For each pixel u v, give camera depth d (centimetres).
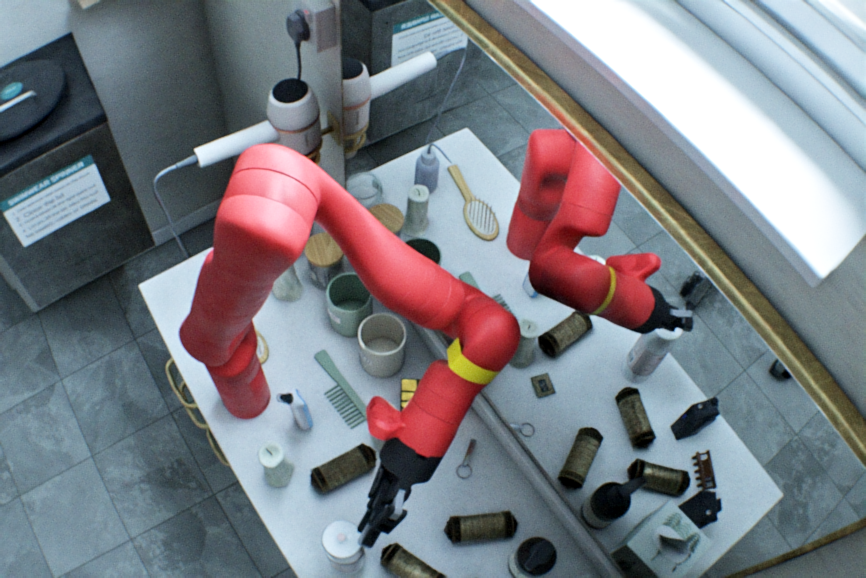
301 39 105.6
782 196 50.6
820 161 53.3
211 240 236.9
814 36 53.2
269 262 65.9
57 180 140.1
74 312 217.5
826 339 51.0
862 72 50.5
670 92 55.6
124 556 177.7
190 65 185.7
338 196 70.0
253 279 70.8
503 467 124.5
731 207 54.6
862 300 45.9
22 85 134.9
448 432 85.8
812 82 54.4
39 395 200.5
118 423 199.1
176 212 229.3
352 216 71.6
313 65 121.9
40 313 216.0
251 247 63.4
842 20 51.3
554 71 66.3
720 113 54.9
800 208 50.1
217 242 65.7
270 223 62.0
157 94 186.0
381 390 130.7
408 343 136.3
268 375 130.3
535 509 120.6
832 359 51.2
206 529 185.3
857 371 49.1
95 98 137.7
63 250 157.1
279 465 111.6
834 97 53.1
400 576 109.9
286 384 129.7
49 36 147.4
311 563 112.5
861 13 49.1
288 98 111.3
